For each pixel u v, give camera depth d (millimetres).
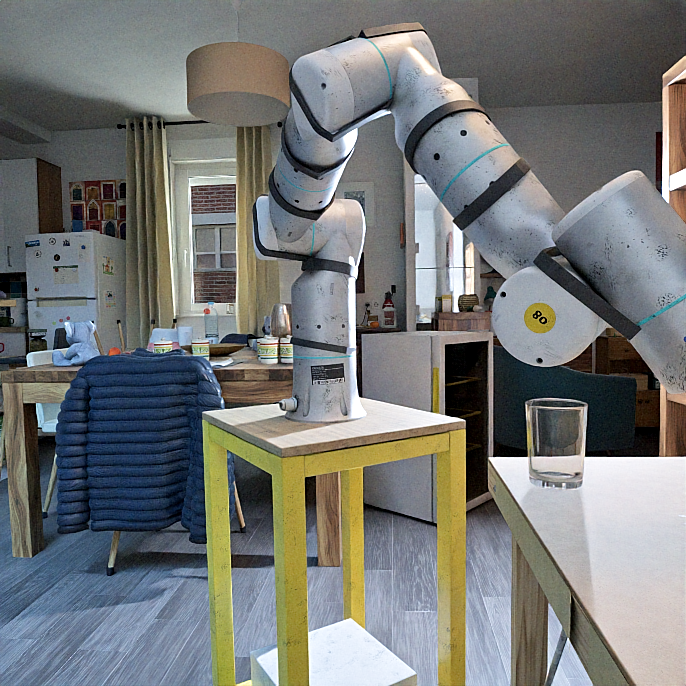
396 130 712
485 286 4614
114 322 4564
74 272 4270
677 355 490
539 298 545
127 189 4582
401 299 4681
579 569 453
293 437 946
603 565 458
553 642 1645
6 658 1604
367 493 2833
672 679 313
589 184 4494
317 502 2169
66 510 1981
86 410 2029
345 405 1083
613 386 3015
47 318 4312
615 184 497
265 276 4669
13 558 2285
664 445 1773
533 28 3227
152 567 2194
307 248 1068
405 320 4587
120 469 2015
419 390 2585
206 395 1958
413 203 4008
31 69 3621
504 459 792
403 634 1708
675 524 540
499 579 2045
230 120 3052
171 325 4745
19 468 2270
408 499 2662
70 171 4865
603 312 517
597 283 524
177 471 2042
